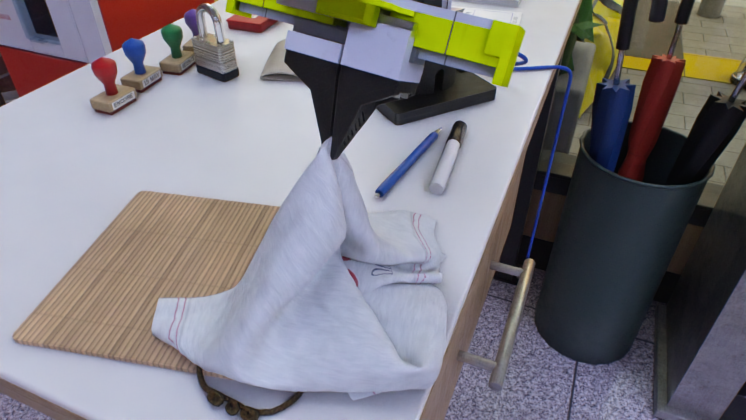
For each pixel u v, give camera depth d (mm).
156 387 353
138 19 1192
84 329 386
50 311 399
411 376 329
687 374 1072
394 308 370
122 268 434
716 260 1062
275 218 361
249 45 816
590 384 1213
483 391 1201
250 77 727
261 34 852
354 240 382
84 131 615
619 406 1170
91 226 482
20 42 1221
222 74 707
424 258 427
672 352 1198
